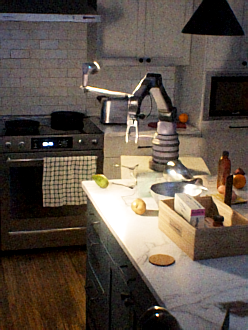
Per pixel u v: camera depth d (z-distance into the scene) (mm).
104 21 4549
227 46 4558
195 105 4735
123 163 3845
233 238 2377
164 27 4680
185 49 4764
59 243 4586
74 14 4303
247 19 4531
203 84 4584
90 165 4390
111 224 2693
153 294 2125
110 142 4518
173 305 2005
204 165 3856
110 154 4544
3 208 4387
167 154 3669
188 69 4844
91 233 3170
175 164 3252
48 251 4620
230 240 2375
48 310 3764
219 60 4572
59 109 4966
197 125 4714
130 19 4595
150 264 2305
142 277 2247
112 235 2775
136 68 5040
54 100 4935
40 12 4250
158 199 2779
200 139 4702
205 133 4698
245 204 3008
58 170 4349
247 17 4527
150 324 1582
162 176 3594
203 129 4685
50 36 4788
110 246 2823
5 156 4286
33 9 4253
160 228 2640
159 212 2640
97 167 4487
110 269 2849
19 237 4490
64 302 3867
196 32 2595
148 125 4712
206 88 4597
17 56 4764
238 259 2373
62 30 4799
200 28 2591
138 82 5077
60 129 4496
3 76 4778
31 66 4813
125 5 4557
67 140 4382
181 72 4997
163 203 2594
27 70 4814
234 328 1877
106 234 2891
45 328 3562
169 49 4739
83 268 4352
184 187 2944
